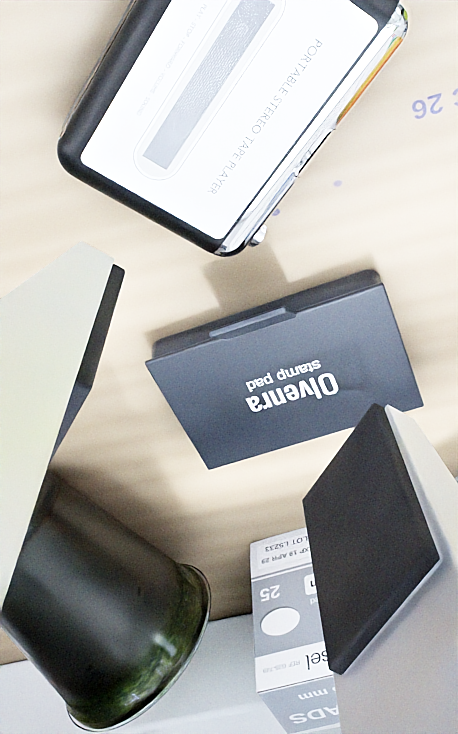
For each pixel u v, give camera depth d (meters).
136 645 0.389
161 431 0.406
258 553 0.453
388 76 0.298
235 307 0.361
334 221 0.335
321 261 0.347
